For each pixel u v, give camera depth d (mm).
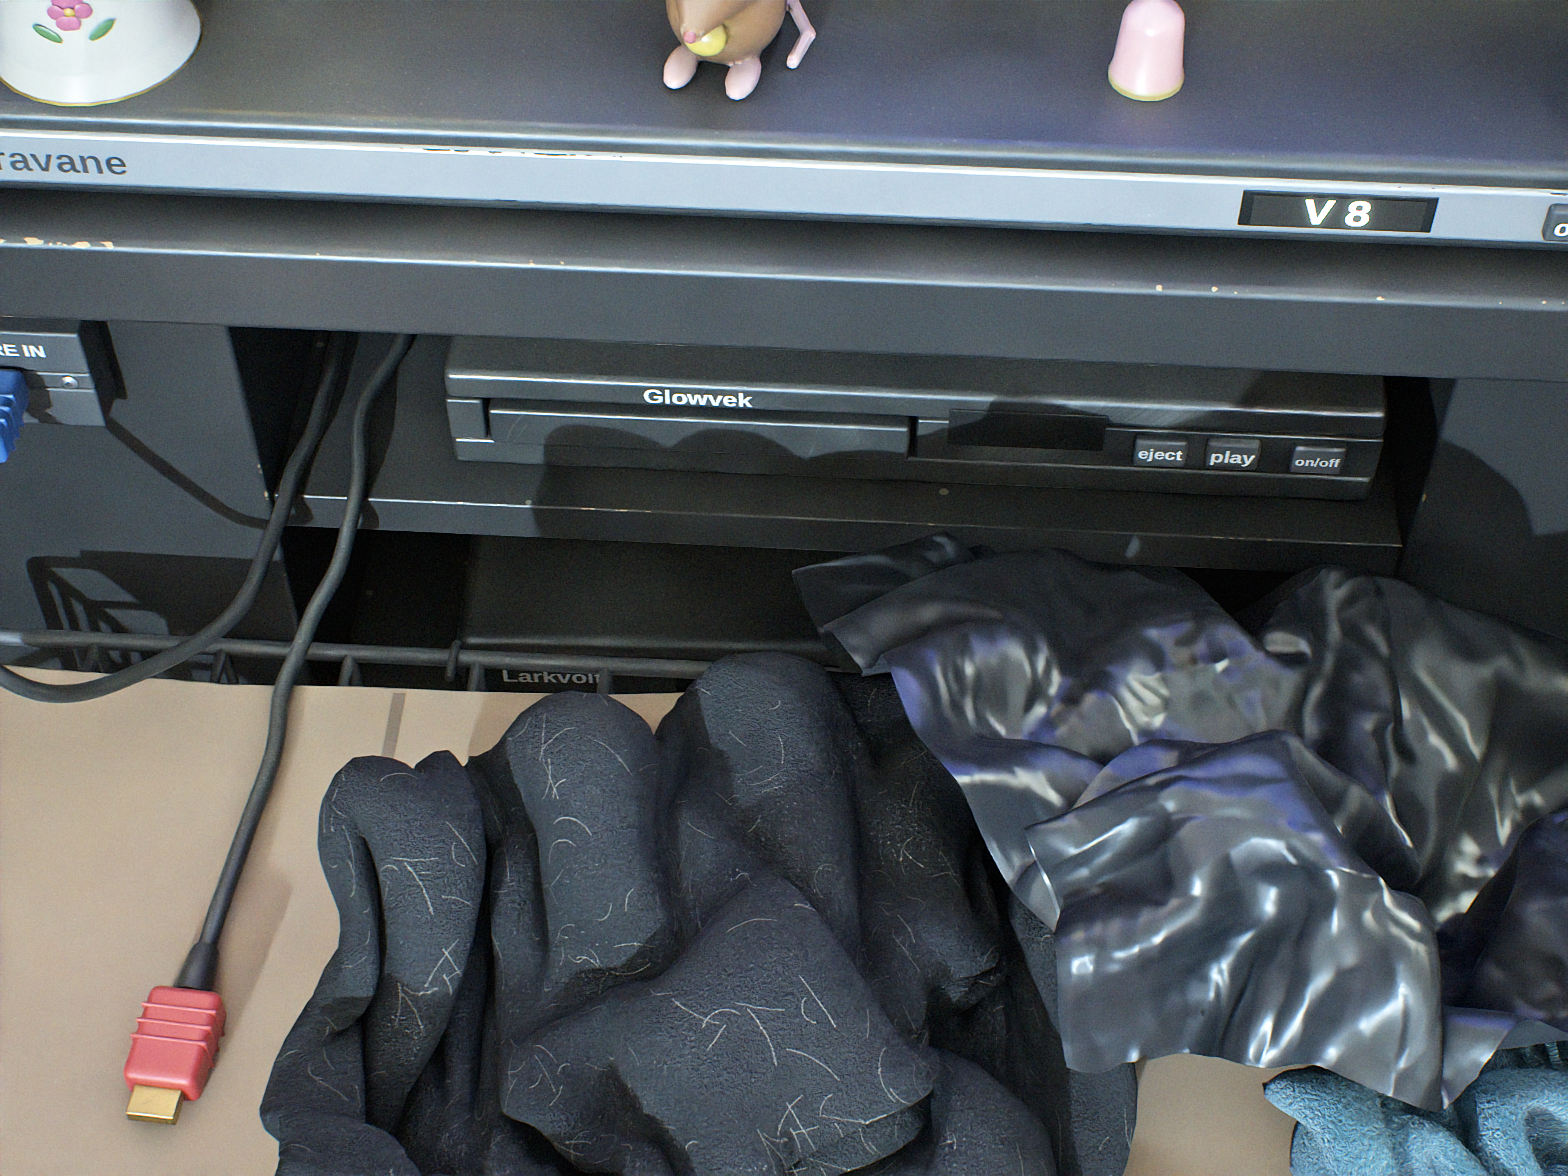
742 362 789
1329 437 783
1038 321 656
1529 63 653
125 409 782
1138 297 648
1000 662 687
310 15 668
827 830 672
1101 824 627
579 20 666
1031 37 661
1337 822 645
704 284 654
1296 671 695
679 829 684
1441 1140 640
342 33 663
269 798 752
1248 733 685
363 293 665
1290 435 784
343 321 673
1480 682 723
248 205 667
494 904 672
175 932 721
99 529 828
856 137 635
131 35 639
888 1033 628
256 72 653
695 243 656
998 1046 669
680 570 916
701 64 654
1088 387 781
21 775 758
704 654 895
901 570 760
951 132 636
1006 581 725
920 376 784
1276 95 645
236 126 643
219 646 803
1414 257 652
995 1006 674
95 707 774
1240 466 791
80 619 867
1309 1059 617
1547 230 635
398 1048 651
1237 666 694
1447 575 802
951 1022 674
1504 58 654
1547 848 655
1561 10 667
